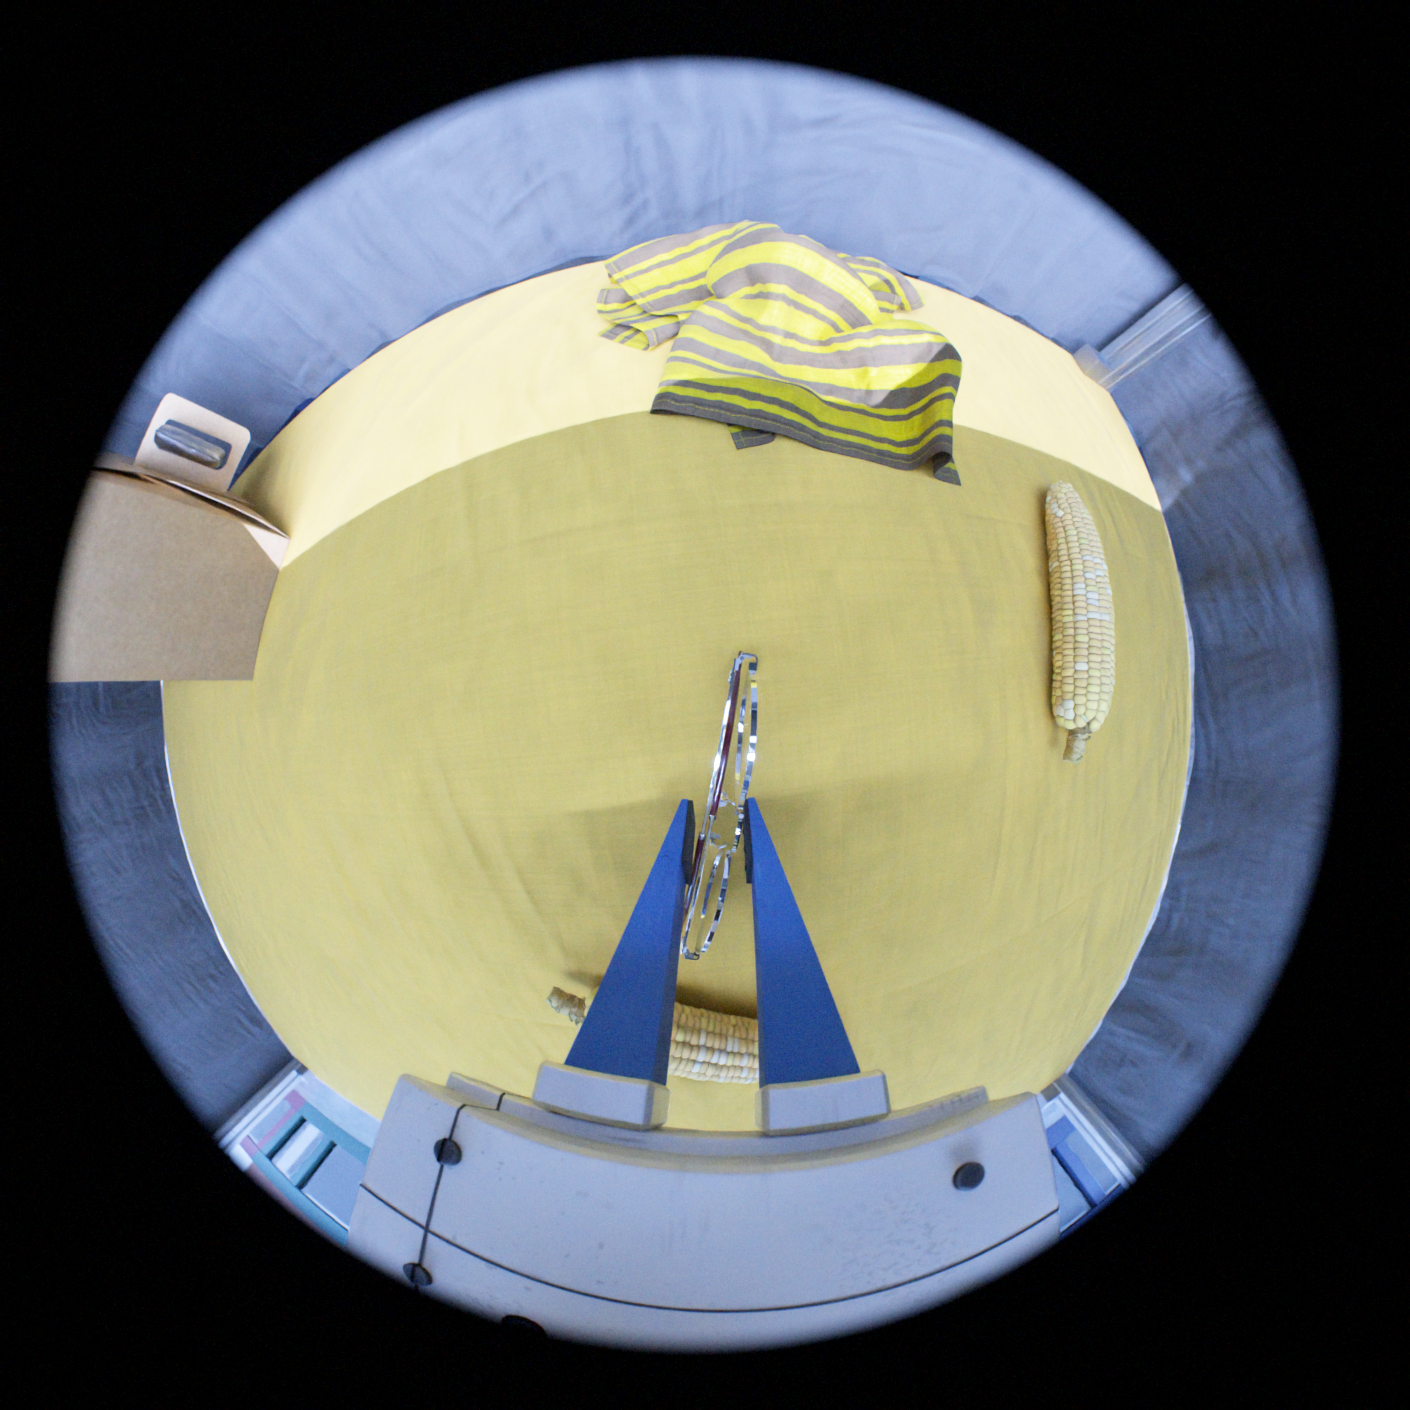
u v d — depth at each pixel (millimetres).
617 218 108
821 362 151
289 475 160
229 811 176
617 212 102
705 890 167
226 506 100
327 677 166
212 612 106
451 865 169
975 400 152
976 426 153
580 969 171
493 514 161
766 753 164
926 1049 173
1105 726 160
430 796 168
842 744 164
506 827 168
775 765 164
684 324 139
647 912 92
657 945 82
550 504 160
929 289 144
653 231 133
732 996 171
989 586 159
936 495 157
